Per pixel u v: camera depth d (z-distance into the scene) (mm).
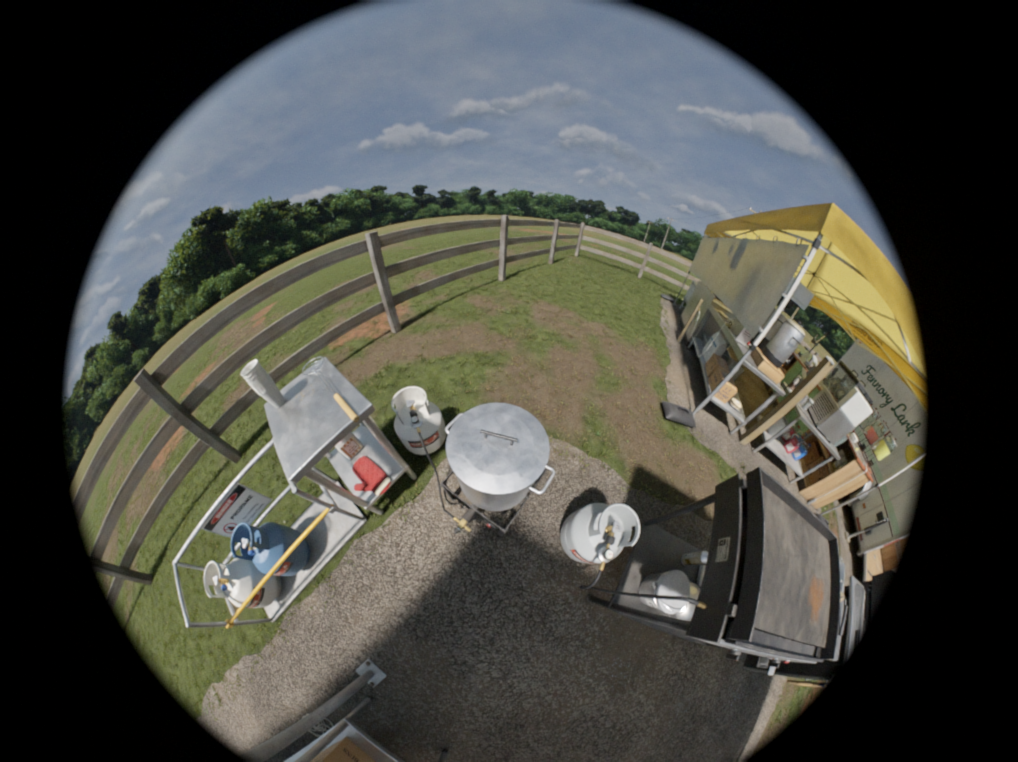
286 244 25310
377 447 1152
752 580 184
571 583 893
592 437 1494
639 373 2001
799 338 614
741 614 152
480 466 636
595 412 1643
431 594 847
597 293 3478
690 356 2369
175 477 565
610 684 471
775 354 857
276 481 1120
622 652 592
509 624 762
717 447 1410
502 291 3165
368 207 46413
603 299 3297
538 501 1201
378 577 867
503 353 2079
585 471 1322
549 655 639
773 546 222
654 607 536
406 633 690
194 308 12721
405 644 648
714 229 1826
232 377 1882
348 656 530
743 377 2237
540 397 1725
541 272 4067
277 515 966
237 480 548
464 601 836
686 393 1851
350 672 466
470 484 607
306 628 565
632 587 667
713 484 1192
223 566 409
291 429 587
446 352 2073
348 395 696
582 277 4118
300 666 384
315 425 606
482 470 628
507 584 902
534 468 641
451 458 657
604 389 1816
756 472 344
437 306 2772
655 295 4102
